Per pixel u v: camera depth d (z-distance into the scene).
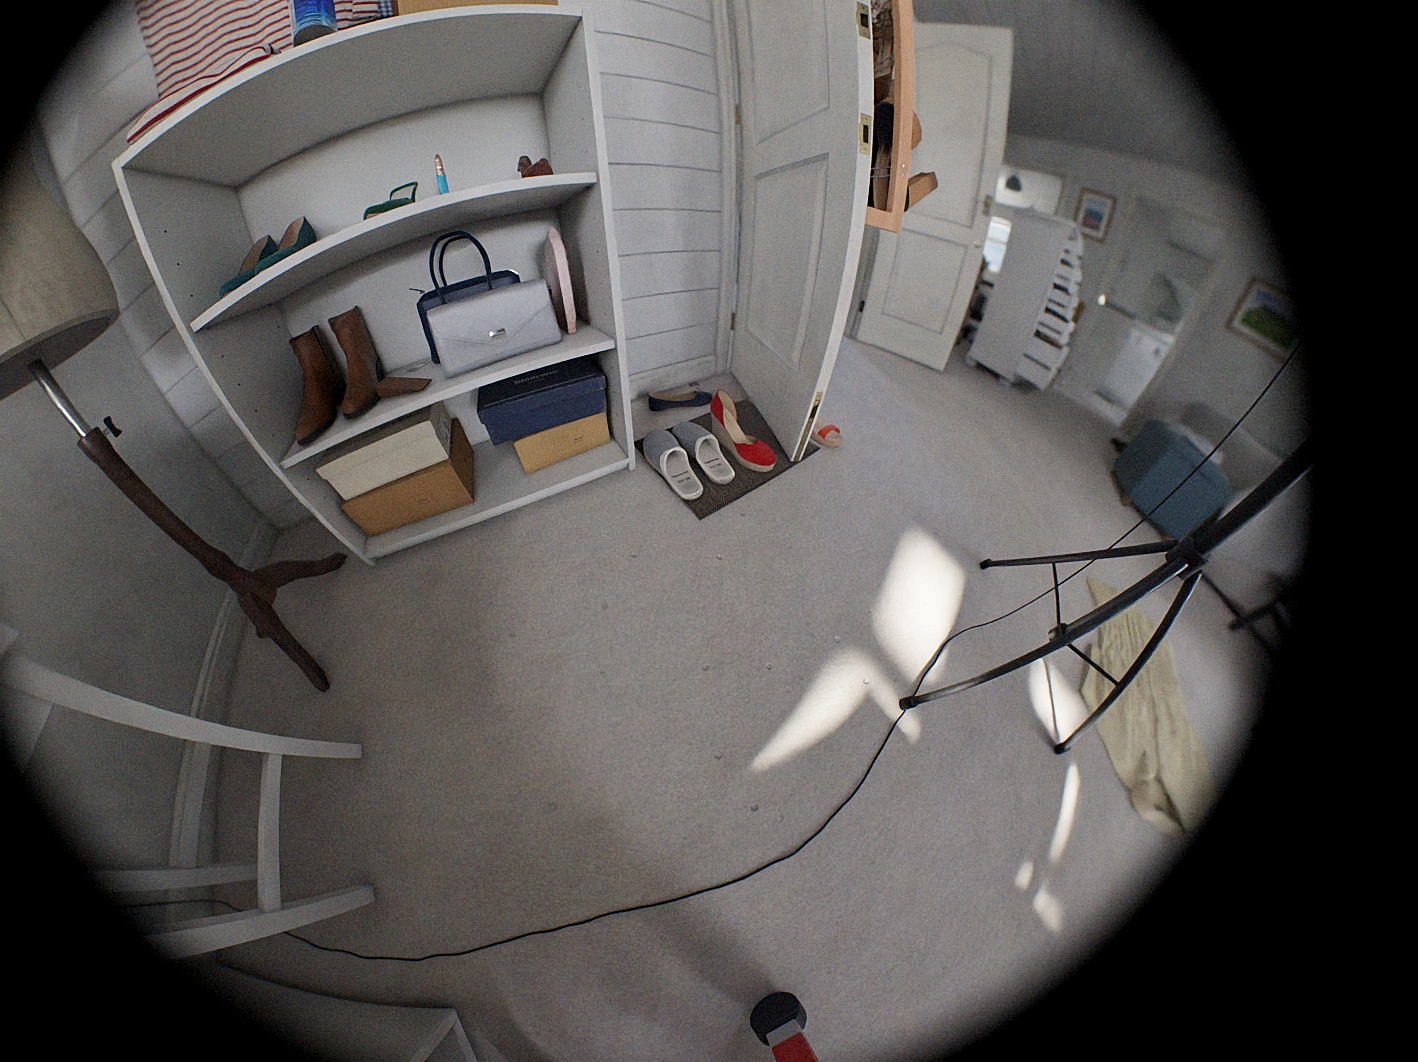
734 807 0.238
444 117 0.340
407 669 0.413
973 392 1.026
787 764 0.273
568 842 0.211
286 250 0.246
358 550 0.552
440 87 0.257
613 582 0.564
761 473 0.747
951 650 0.316
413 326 0.605
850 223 0.363
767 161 0.540
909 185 0.311
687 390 1.120
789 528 0.614
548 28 0.179
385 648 0.440
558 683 0.416
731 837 0.202
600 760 0.316
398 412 0.456
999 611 0.320
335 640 0.431
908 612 0.405
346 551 0.629
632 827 0.231
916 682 0.302
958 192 0.623
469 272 0.596
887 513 0.596
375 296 0.516
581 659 0.449
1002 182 1.206
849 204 0.346
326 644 0.419
